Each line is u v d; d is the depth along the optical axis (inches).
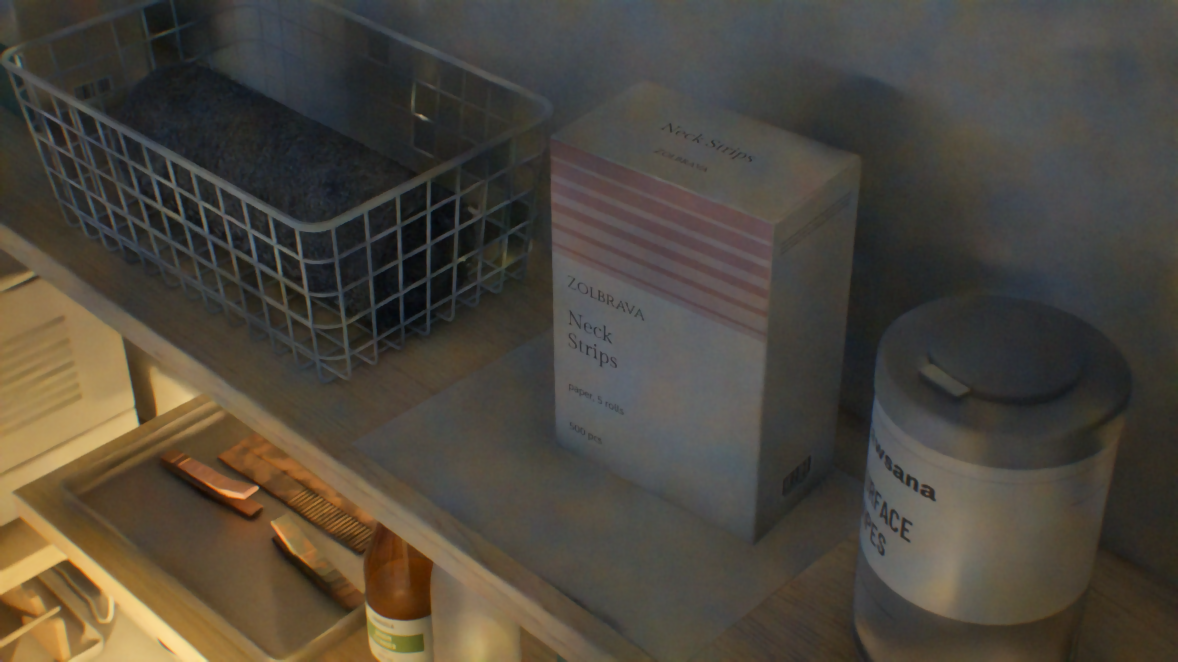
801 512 35.11
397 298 39.59
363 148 40.99
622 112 33.51
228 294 41.81
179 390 62.96
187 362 39.94
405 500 35.51
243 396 38.57
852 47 33.82
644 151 32.25
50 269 43.47
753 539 34.21
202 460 56.20
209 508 54.26
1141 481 33.11
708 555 34.07
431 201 39.11
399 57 44.97
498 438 37.14
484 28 41.91
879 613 30.31
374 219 38.58
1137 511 33.48
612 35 38.68
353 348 39.93
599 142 32.55
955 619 29.13
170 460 55.61
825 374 34.13
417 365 39.37
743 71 36.20
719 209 30.78
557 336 35.28
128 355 64.97
